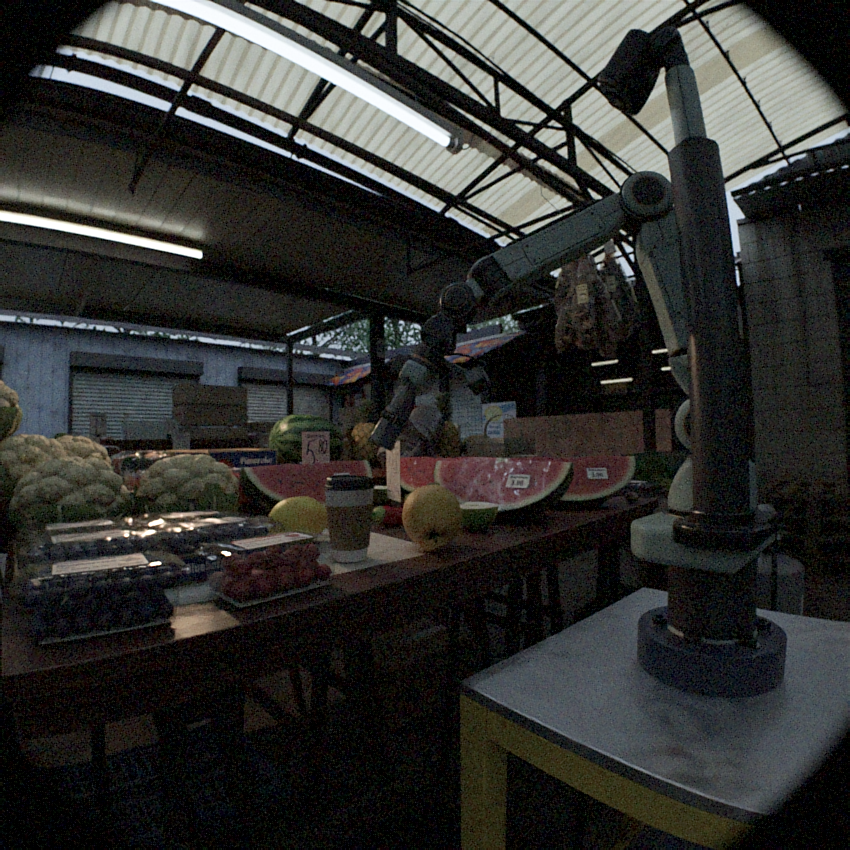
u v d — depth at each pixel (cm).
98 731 65.9
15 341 523.1
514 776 123.9
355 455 165.0
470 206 201.3
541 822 105.0
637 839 64.3
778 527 44.3
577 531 79.3
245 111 226.6
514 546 65.8
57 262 284.4
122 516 66.7
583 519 84.9
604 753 36.7
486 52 215.1
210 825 93.4
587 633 62.4
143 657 32.1
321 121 242.0
